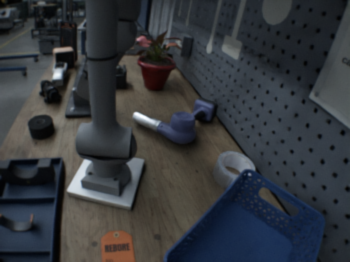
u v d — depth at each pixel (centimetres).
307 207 34.9
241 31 59.1
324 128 35.5
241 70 60.9
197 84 91.6
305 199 39.7
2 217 29.8
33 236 31.3
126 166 47.7
